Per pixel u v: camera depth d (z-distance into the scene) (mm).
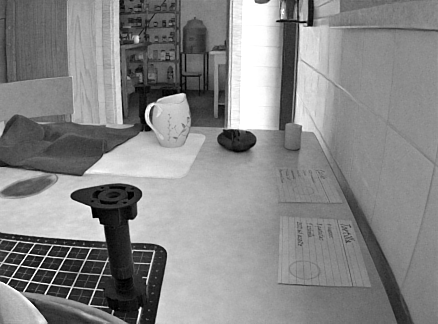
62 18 2266
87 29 2593
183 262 403
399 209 387
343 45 698
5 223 458
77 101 2549
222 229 475
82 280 356
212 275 382
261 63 2711
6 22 2304
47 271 364
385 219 431
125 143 810
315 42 1069
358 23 517
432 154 310
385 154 447
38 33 2314
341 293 348
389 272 394
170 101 812
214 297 347
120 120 3046
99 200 289
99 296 334
